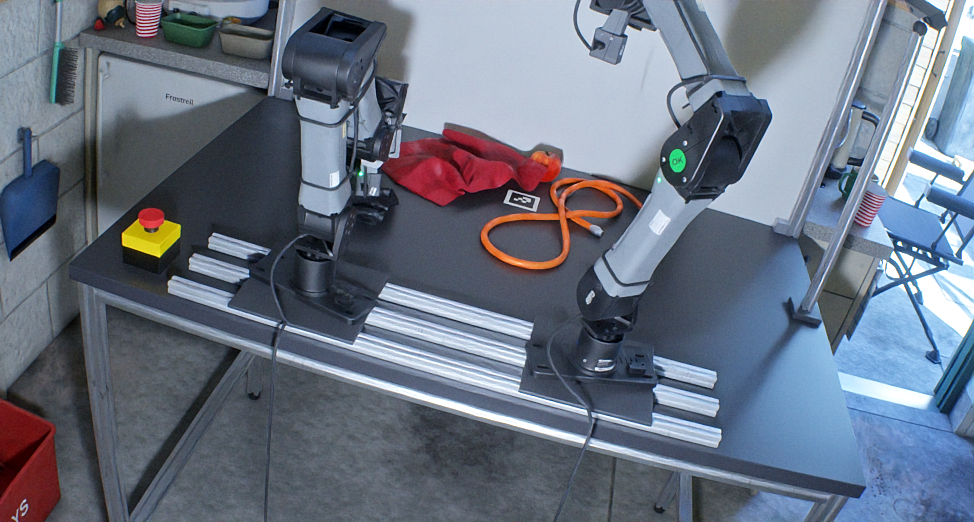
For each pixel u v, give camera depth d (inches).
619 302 43.90
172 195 54.50
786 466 43.91
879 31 87.37
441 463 87.98
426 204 61.14
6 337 77.64
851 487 43.58
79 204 87.97
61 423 78.39
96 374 49.70
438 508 82.29
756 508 91.09
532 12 66.40
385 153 48.42
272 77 71.47
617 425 44.31
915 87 162.43
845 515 92.28
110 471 54.35
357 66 37.63
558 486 88.61
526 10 66.40
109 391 51.41
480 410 45.73
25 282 79.69
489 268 55.39
